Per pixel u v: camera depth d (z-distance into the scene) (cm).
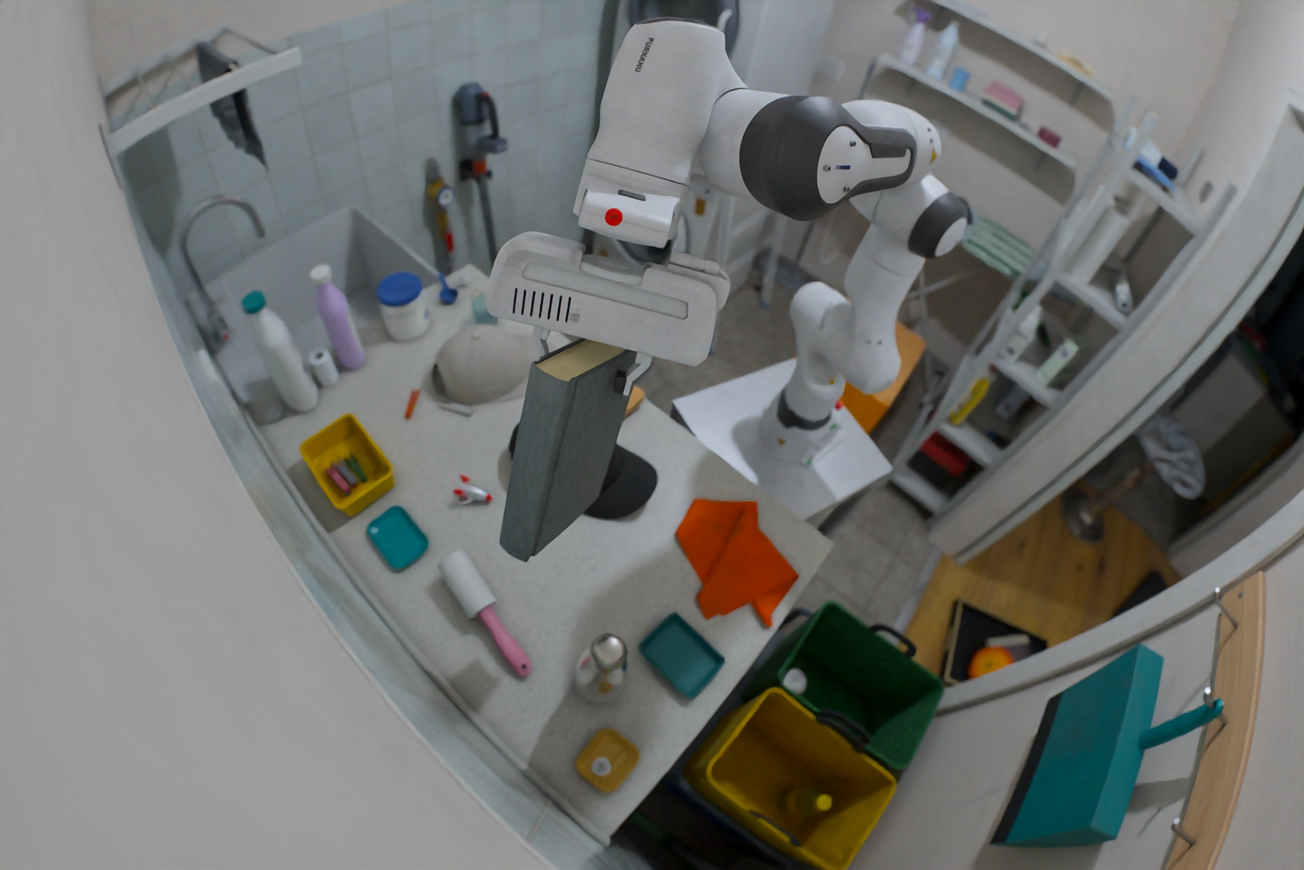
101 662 5.3
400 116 145.9
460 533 88.8
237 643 12.8
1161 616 51.2
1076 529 215.0
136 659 6.6
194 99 55.7
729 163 40.4
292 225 138.5
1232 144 81.2
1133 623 57.0
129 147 82.3
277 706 12.2
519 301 44.4
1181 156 124.2
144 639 7.4
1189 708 36.3
